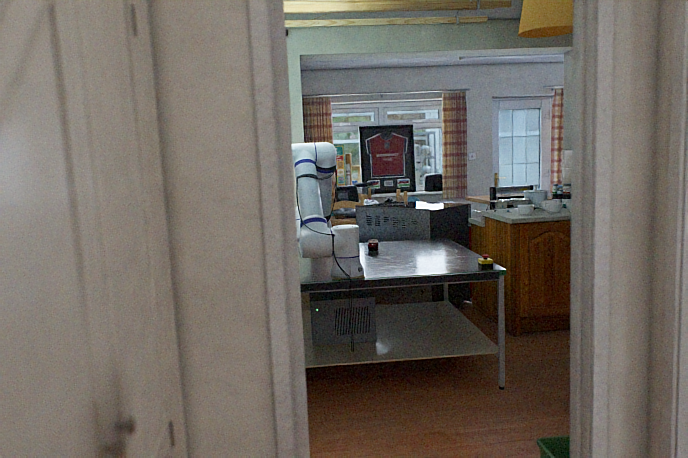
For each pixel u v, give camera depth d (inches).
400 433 118.72
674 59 65.11
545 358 156.26
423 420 123.92
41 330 29.75
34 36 30.85
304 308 190.92
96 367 37.90
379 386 142.71
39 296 29.75
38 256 29.92
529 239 171.45
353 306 146.97
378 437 117.49
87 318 36.27
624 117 69.29
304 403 74.86
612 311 72.40
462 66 285.45
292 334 70.16
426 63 274.50
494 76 287.87
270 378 68.61
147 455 49.81
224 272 66.37
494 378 144.43
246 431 69.13
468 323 160.28
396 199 262.83
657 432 73.08
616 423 74.49
